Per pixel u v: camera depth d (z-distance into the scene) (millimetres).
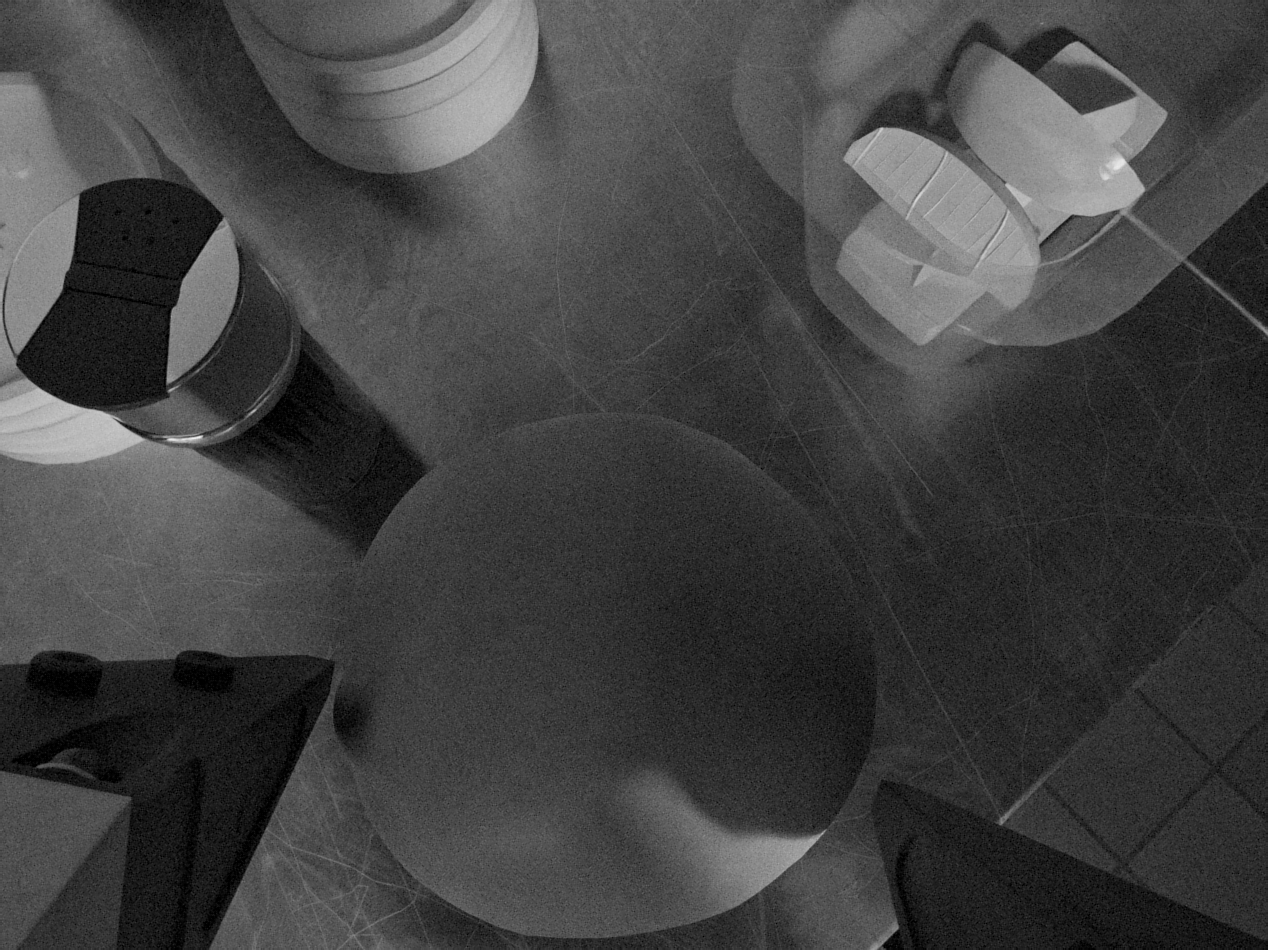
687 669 104
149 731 88
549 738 102
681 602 106
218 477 315
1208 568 291
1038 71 314
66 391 201
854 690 119
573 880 105
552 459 116
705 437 132
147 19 361
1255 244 315
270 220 337
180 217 209
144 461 318
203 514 313
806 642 113
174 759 79
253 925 281
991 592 292
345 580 305
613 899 107
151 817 71
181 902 87
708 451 126
